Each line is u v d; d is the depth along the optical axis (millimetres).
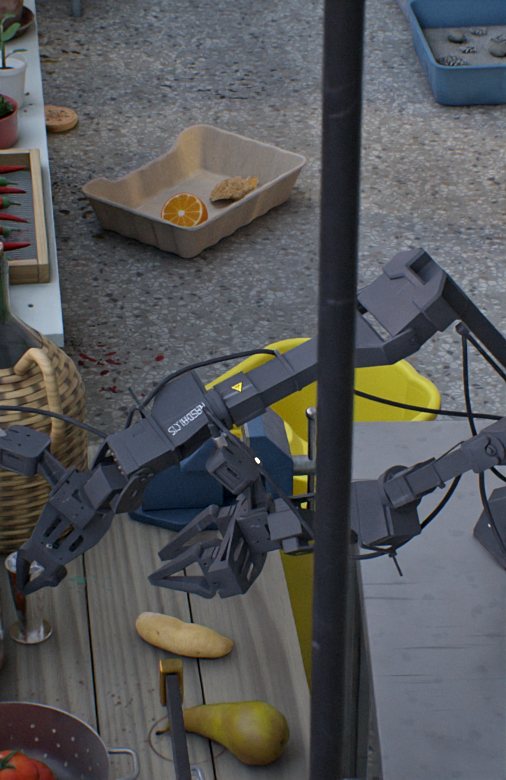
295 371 2325
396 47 5856
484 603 2492
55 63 5760
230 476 2307
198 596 2537
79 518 2360
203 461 2615
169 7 6074
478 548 2579
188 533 2407
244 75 5703
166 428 2307
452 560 2559
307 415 2645
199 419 2308
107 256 4899
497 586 2518
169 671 1149
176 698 1134
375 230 5005
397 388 3705
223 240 4963
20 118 3589
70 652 2451
